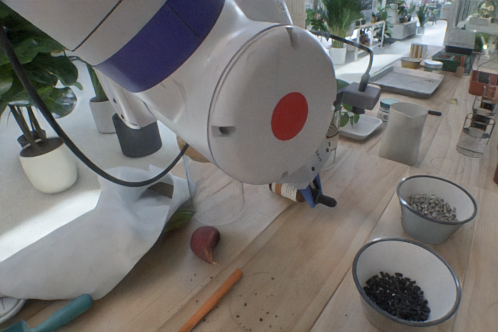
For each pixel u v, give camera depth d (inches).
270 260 14.03
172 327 11.16
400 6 305.54
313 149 7.75
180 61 5.58
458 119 34.18
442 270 10.88
